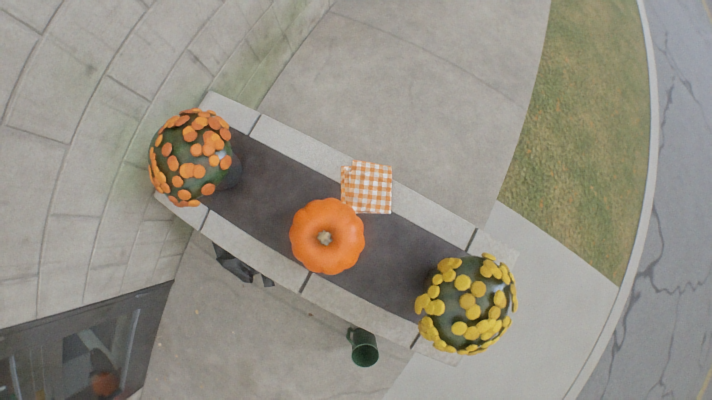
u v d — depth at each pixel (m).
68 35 0.264
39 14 0.174
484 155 1.198
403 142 1.208
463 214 1.182
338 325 1.160
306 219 0.651
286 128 0.807
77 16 0.258
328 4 1.222
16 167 0.264
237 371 1.150
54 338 0.442
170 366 1.153
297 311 1.168
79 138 0.420
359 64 1.239
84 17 0.275
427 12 1.258
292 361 1.151
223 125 0.576
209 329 1.167
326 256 0.647
